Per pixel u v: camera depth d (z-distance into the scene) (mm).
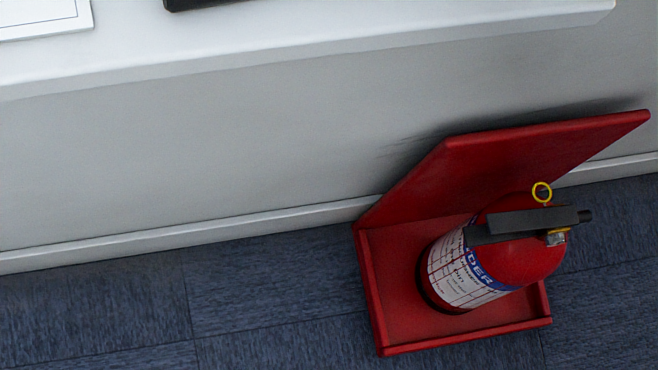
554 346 1374
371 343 1374
